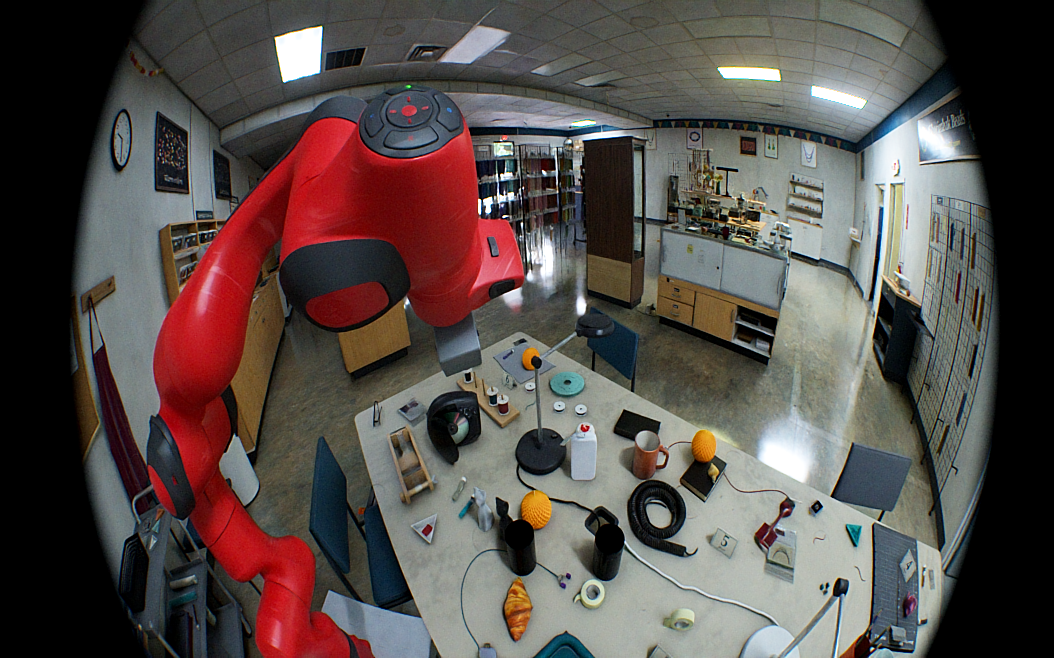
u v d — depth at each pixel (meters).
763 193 6.881
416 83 4.137
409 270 0.214
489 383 1.318
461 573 0.629
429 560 0.653
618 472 0.860
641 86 5.476
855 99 2.074
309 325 4.471
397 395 1.272
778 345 2.741
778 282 2.168
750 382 2.313
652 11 2.460
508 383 1.277
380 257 0.179
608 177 3.621
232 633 0.530
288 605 0.300
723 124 7.250
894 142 1.565
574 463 0.833
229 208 2.667
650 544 0.637
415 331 3.847
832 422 1.614
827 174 4.985
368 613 0.615
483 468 0.920
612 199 3.667
